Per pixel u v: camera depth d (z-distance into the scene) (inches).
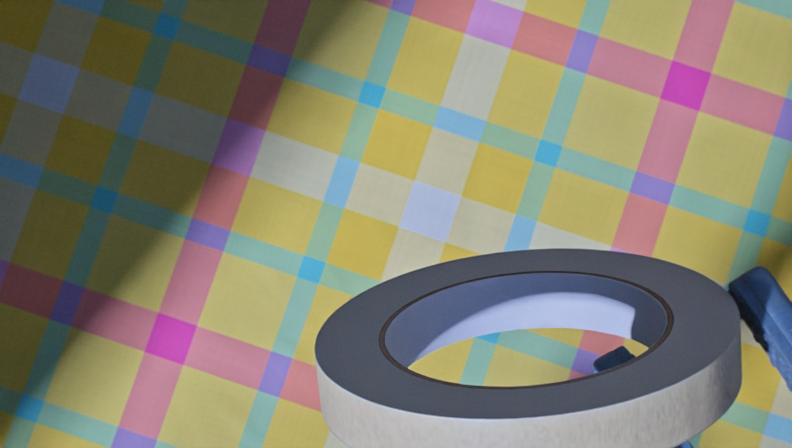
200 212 35.19
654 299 24.58
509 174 35.23
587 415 22.14
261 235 35.13
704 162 35.22
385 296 25.41
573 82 35.42
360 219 35.15
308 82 35.46
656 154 35.25
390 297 25.37
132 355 34.89
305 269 35.05
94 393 34.81
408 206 35.17
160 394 34.80
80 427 34.74
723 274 34.97
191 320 34.95
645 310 24.87
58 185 35.27
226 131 35.37
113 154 35.33
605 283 25.29
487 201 35.17
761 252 35.02
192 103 35.43
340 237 35.11
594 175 35.21
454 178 35.23
